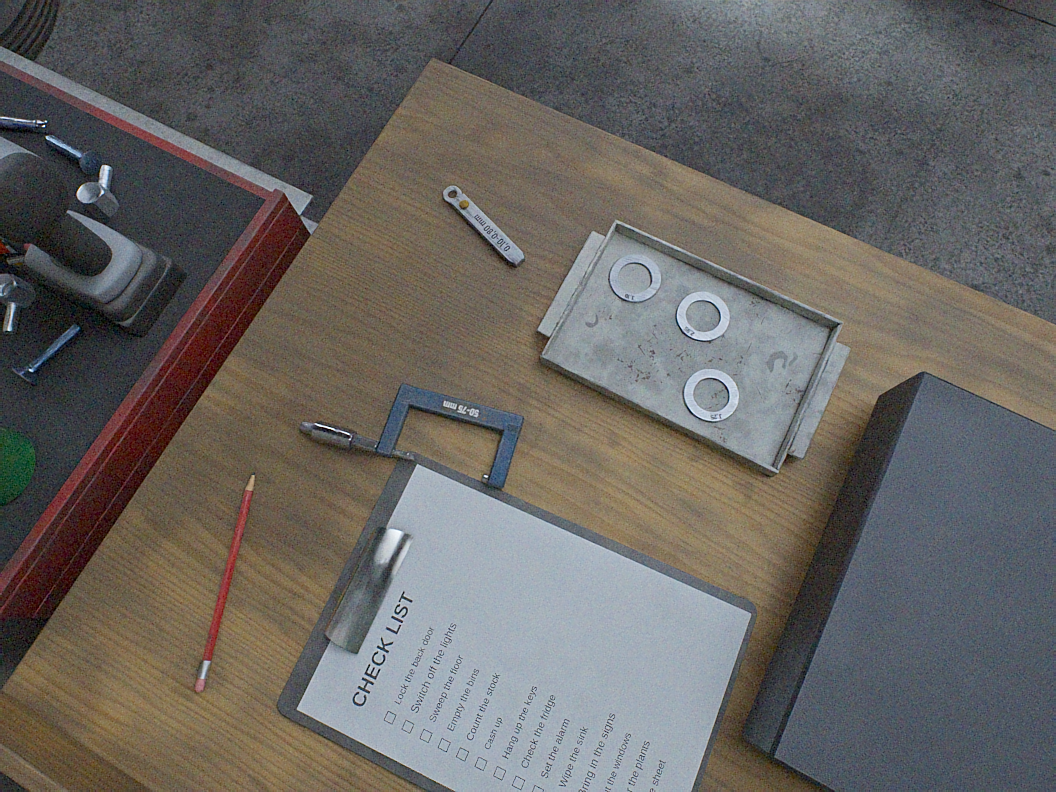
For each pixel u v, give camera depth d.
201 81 1.793
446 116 0.676
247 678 0.535
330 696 0.526
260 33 1.832
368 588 0.537
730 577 0.547
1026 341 0.595
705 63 1.766
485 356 0.605
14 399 0.629
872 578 0.465
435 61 0.695
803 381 0.587
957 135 1.686
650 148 1.699
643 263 0.619
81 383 0.631
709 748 0.510
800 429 0.560
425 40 1.811
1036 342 0.595
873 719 0.441
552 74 1.769
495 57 1.789
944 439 0.491
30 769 0.466
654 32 1.798
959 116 1.701
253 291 0.699
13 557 0.577
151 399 0.631
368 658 0.533
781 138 1.697
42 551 0.593
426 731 0.517
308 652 0.536
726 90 1.741
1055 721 0.438
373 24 1.830
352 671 0.530
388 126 0.675
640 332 0.604
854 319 0.605
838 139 1.692
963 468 0.485
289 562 0.559
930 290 0.611
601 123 1.724
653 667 0.525
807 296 0.612
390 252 0.636
